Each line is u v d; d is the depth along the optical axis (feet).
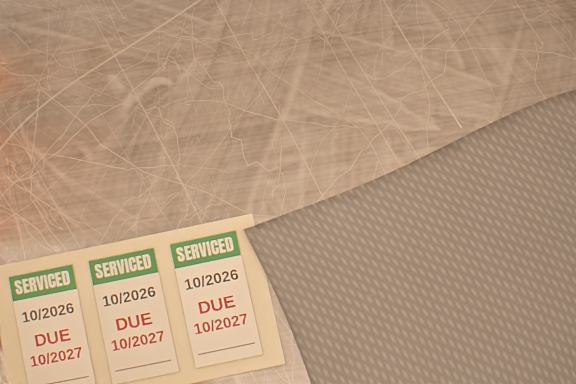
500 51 1.722
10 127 1.698
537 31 1.730
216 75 1.716
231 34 1.733
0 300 1.626
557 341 1.603
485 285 1.626
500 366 1.594
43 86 1.715
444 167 1.671
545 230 1.645
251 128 1.694
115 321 1.615
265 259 1.635
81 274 1.635
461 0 1.744
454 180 1.666
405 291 1.624
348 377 1.591
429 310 1.617
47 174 1.678
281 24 1.737
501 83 1.709
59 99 1.709
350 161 1.679
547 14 1.737
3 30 1.739
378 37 1.730
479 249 1.639
